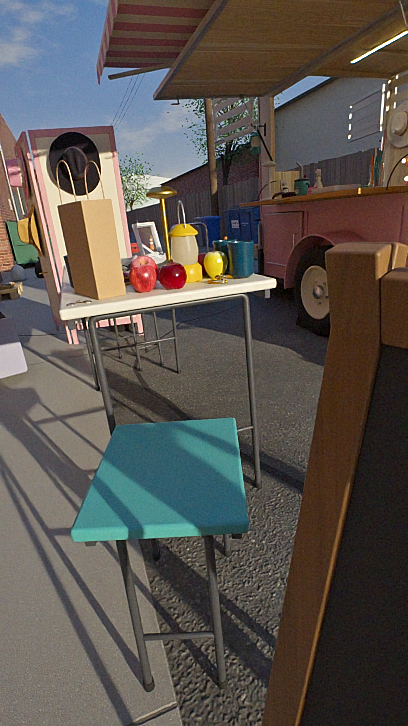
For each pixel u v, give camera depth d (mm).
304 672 338
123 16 2076
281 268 3531
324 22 1937
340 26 2003
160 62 2760
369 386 266
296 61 2456
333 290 265
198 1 1999
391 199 2190
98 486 704
